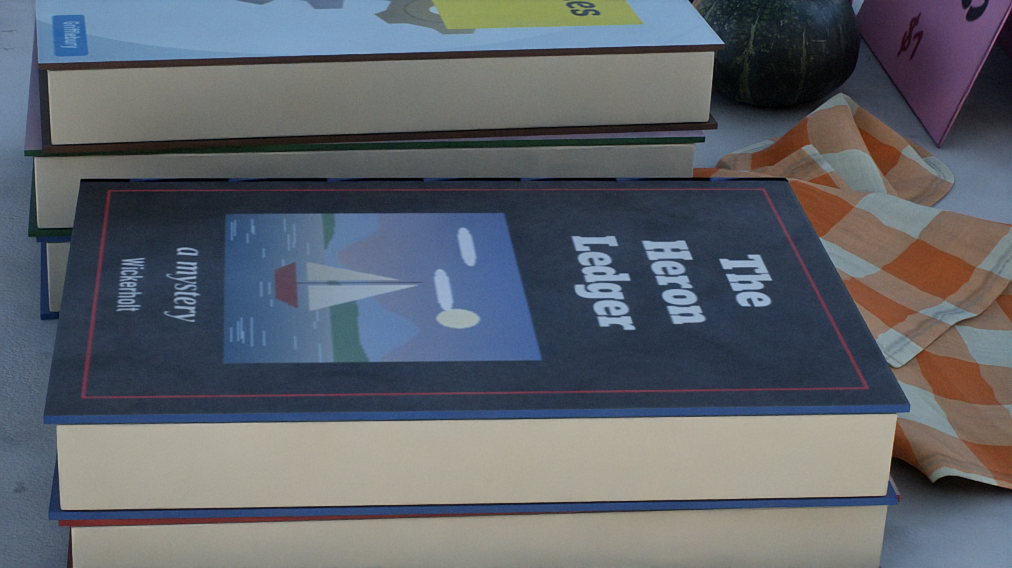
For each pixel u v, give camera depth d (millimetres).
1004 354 745
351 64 721
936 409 698
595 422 579
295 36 732
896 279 776
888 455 592
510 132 742
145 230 664
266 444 572
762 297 641
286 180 702
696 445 585
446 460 579
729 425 583
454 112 735
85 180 695
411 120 733
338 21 747
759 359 606
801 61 918
